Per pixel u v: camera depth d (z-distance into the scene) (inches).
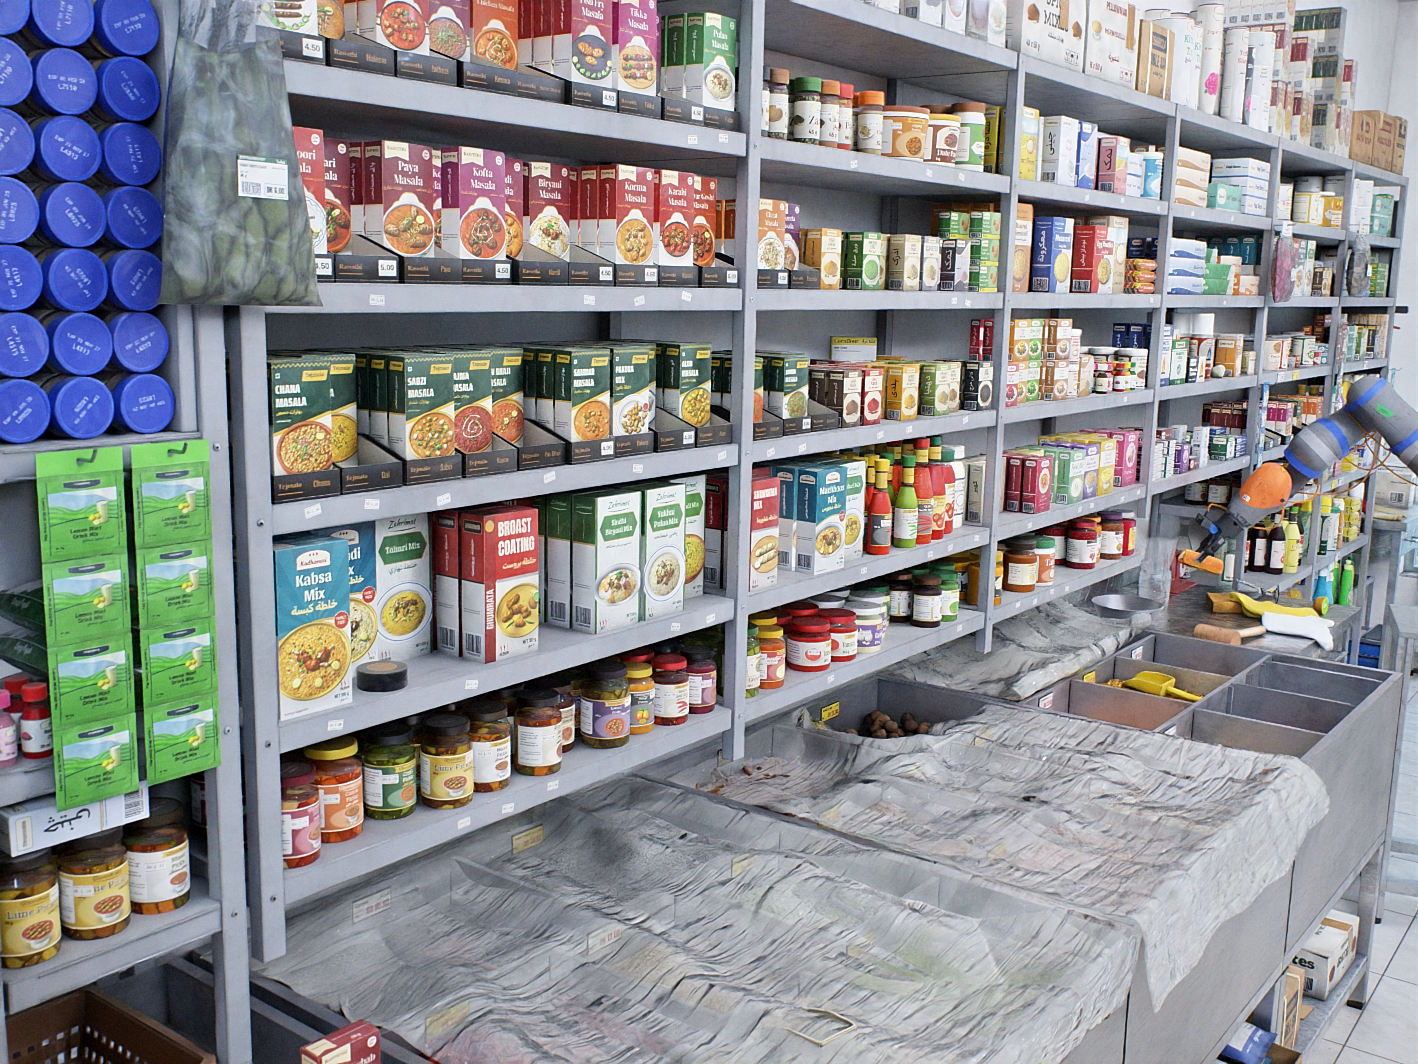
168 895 61.82
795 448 95.42
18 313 53.15
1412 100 259.63
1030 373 127.54
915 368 108.14
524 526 76.29
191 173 54.10
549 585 83.75
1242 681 136.04
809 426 97.40
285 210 56.99
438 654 76.98
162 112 56.70
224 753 62.07
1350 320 236.56
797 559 100.64
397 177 68.14
